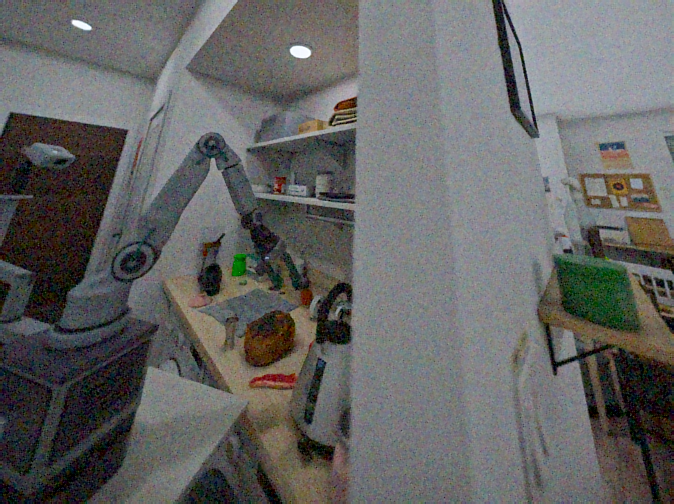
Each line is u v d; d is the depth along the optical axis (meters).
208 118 1.631
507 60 0.617
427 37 0.283
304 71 1.556
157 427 0.515
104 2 1.771
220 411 0.557
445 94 0.267
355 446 0.235
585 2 1.571
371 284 0.262
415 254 0.236
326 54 1.344
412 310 0.226
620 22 1.734
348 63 1.430
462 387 0.187
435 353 0.205
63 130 2.480
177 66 1.857
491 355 0.235
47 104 2.430
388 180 0.277
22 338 0.458
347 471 0.395
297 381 0.593
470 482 0.172
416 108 0.272
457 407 0.186
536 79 2.640
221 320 0.948
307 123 1.416
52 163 0.704
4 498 0.351
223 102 1.722
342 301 1.126
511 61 0.610
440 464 0.186
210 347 0.799
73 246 2.398
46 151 0.689
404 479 0.200
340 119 1.163
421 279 0.226
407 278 0.236
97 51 2.473
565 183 0.684
